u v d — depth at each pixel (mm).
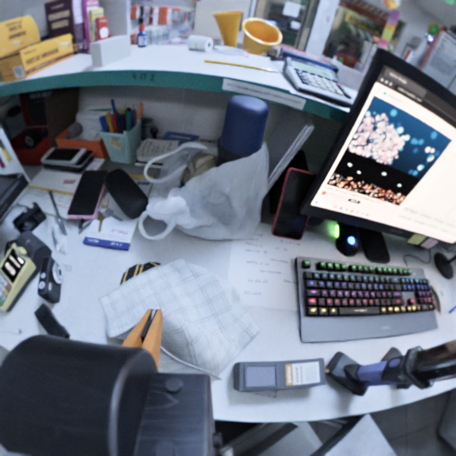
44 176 499
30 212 387
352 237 504
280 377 293
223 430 785
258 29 564
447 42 246
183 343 204
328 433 796
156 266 419
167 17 1396
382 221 447
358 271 457
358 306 411
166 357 166
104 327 335
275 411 294
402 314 421
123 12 643
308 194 425
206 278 408
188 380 68
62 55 370
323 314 389
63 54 371
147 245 450
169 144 606
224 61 375
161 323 147
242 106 297
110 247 426
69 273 378
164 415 53
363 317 408
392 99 239
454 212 379
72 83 322
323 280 435
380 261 506
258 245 492
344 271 456
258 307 407
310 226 553
